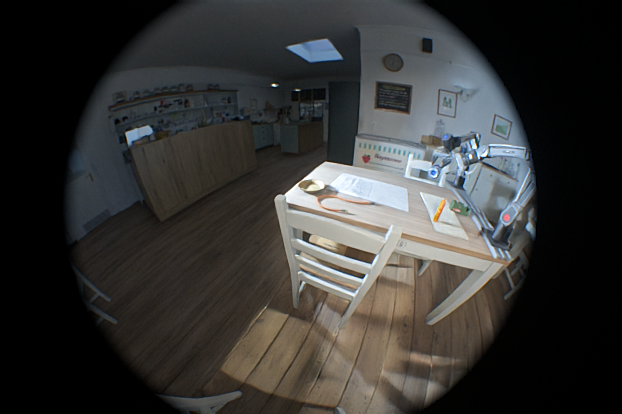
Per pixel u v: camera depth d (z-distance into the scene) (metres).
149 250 1.327
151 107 2.126
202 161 2.233
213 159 2.415
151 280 1.015
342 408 0.395
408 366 0.521
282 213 0.491
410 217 0.601
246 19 1.269
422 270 1.038
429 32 1.007
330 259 0.520
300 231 0.880
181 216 1.921
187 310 0.866
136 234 1.533
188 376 0.473
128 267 1.068
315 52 3.217
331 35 1.885
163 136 1.523
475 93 1.145
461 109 1.422
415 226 0.548
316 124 4.736
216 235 1.608
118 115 1.547
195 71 2.650
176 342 0.640
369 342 0.716
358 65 3.392
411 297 0.927
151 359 0.471
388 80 1.832
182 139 1.809
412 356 0.566
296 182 2.744
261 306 0.973
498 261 0.322
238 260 1.329
